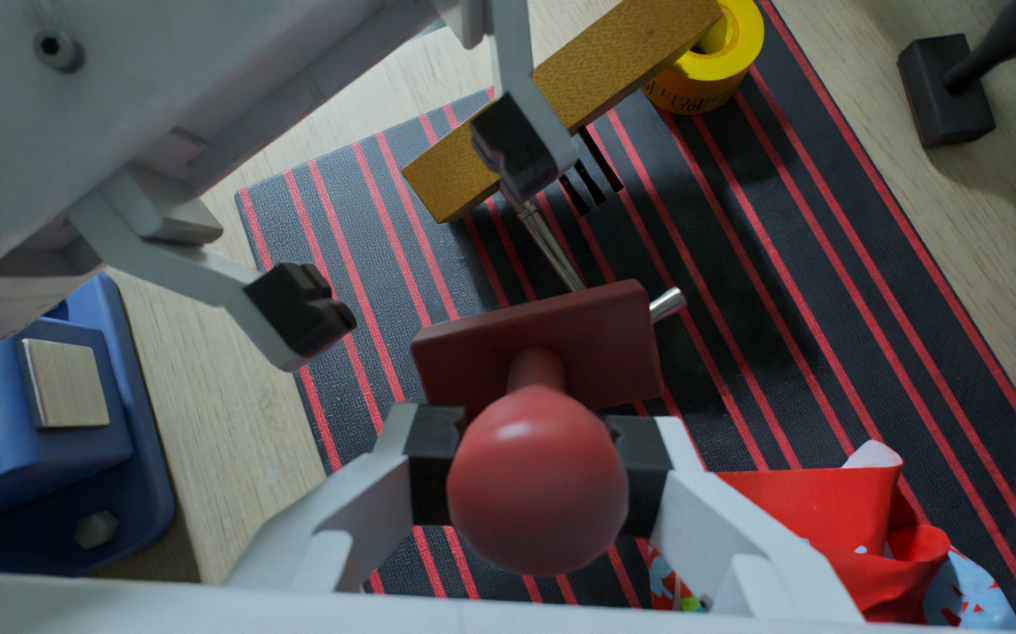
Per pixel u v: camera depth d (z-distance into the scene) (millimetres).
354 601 51
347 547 64
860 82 287
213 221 105
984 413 249
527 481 67
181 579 254
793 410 254
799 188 275
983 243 266
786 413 253
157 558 256
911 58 274
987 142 277
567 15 304
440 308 272
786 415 253
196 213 100
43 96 77
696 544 79
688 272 269
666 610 238
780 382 256
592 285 271
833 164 277
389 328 272
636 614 51
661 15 200
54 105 77
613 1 305
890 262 265
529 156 92
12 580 51
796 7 298
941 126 262
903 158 277
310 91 107
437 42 305
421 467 83
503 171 93
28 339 218
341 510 70
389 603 51
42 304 107
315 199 288
